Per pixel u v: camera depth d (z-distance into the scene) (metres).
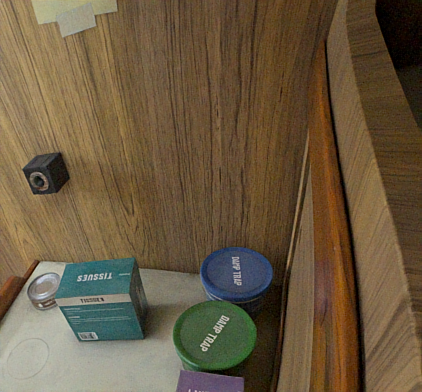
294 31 0.257
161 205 0.490
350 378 0.077
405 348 0.056
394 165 0.084
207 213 0.476
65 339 0.562
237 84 0.306
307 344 0.218
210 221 0.487
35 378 0.529
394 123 0.098
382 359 0.067
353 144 0.113
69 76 0.347
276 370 0.410
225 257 0.484
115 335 0.528
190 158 0.406
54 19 0.301
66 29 0.305
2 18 0.315
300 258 0.344
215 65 0.297
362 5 0.187
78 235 0.603
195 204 0.469
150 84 0.333
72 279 0.477
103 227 0.567
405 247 0.065
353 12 0.187
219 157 0.391
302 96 0.295
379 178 0.082
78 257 0.658
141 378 0.494
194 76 0.312
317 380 0.103
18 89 0.376
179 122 0.366
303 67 0.275
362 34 0.161
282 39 0.263
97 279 0.467
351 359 0.079
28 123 0.419
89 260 0.656
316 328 0.121
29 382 0.527
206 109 0.341
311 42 0.259
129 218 0.532
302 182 0.343
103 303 0.463
